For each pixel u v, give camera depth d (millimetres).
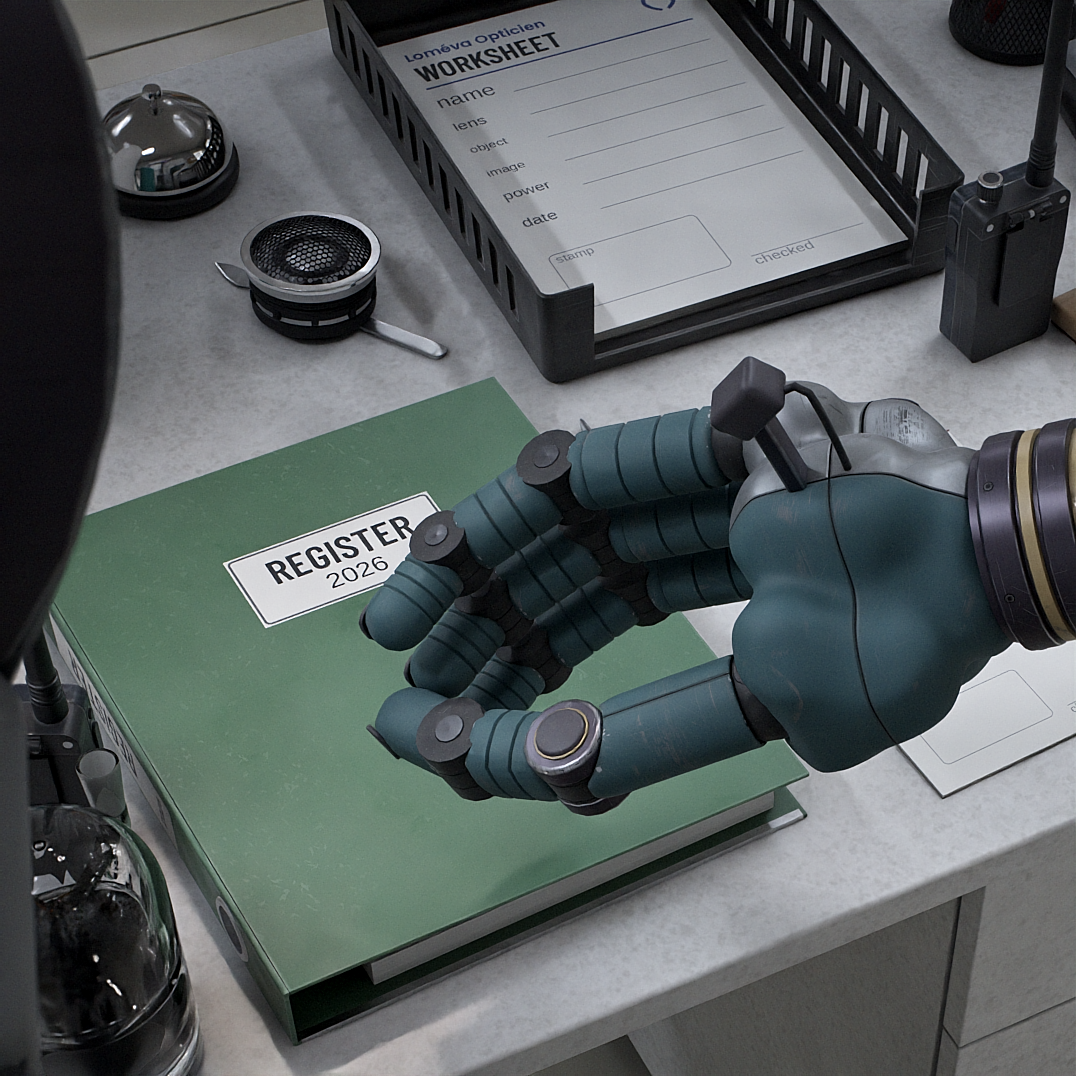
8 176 248
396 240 1477
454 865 1163
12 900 282
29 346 254
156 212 1472
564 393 1406
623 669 1243
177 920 1184
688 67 1569
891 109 1479
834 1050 1586
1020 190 1368
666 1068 1958
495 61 1564
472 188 1490
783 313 1445
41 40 253
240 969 1169
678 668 1245
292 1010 1154
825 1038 1593
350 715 1213
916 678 967
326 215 1432
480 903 1151
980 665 1035
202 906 1189
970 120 1567
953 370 1430
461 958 1175
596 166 1507
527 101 1542
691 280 1449
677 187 1499
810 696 969
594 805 1027
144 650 1229
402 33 1589
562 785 1016
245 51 1579
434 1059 1145
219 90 1555
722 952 1187
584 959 1181
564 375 1404
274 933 1133
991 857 1229
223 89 1555
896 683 966
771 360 1429
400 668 1233
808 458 974
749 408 924
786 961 1207
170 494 1294
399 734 1055
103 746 1164
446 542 1043
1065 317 1440
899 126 1477
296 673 1227
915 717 978
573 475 1037
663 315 1433
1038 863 1255
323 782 1187
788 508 967
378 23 1580
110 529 1277
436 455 1324
